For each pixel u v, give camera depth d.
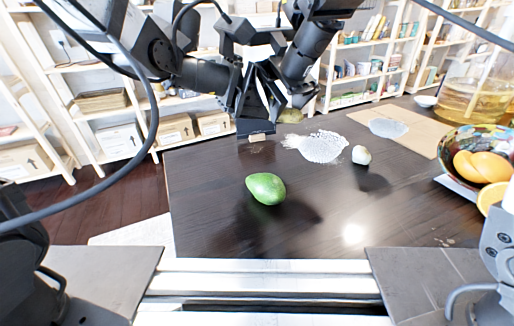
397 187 0.459
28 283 0.192
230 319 0.241
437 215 0.397
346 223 0.389
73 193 1.818
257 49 1.980
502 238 0.169
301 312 0.279
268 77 0.424
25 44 1.391
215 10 1.942
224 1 1.700
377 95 2.960
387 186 0.463
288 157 0.564
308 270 0.282
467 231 0.368
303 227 0.386
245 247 0.357
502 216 0.166
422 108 0.789
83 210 1.656
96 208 1.667
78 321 0.232
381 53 3.002
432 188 0.454
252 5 1.932
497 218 0.169
